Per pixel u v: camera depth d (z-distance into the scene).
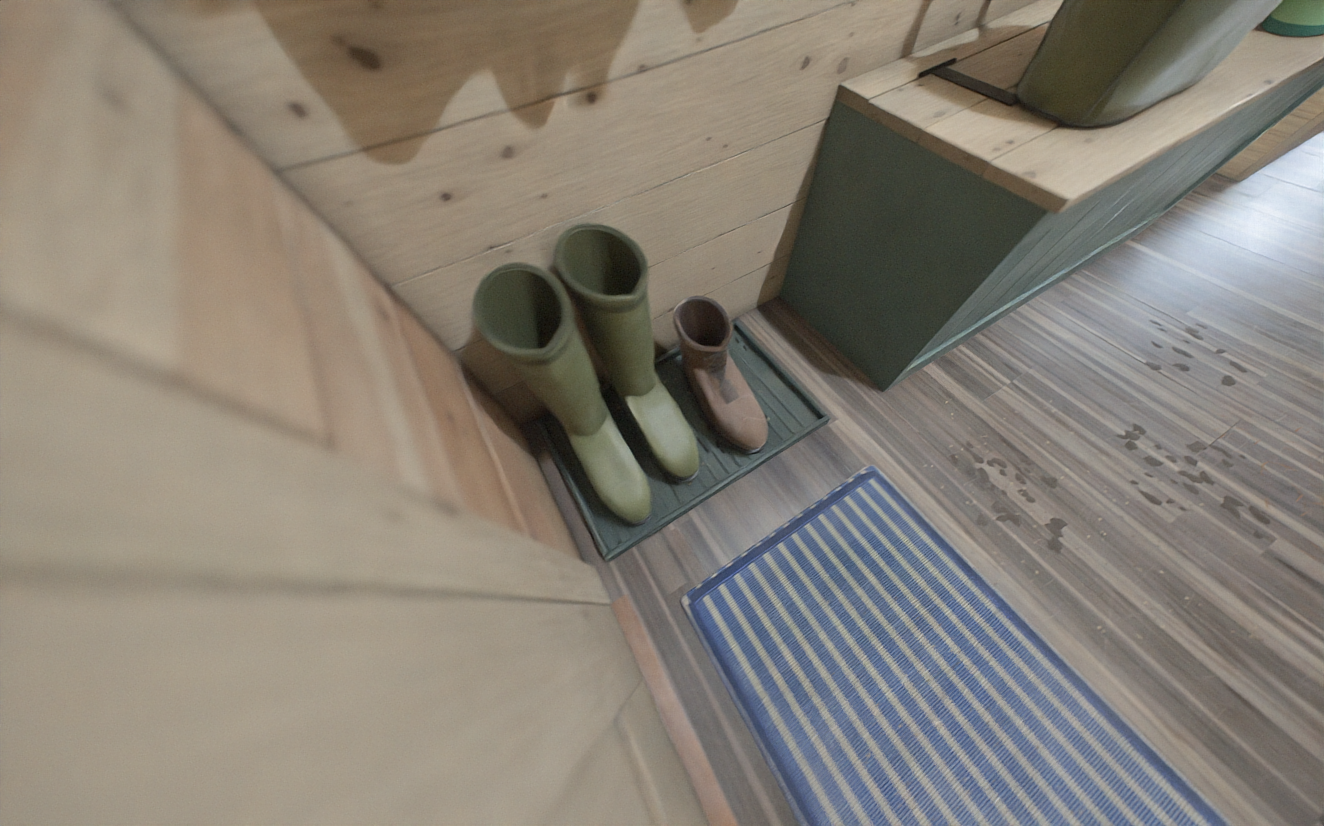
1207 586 0.669
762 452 0.800
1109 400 0.847
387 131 0.386
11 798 0.075
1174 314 0.957
